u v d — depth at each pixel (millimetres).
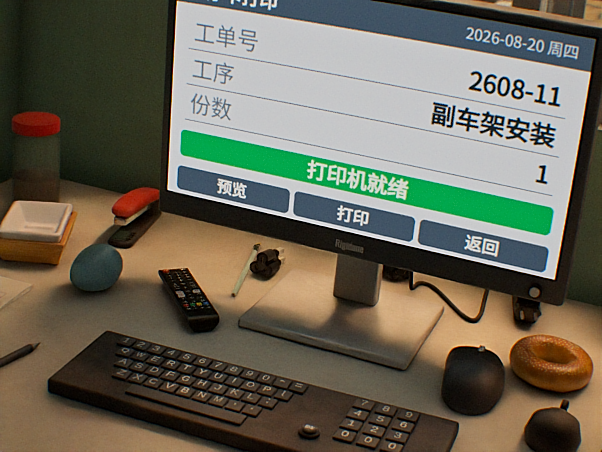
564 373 1265
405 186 1311
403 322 1394
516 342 1323
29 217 1562
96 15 1705
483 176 1270
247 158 1381
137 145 1750
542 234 1263
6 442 1091
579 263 1530
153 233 1623
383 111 1292
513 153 1247
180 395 1170
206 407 1150
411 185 1308
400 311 1423
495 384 1229
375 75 1282
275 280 1508
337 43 1288
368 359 1315
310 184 1359
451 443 1138
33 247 1470
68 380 1181
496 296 1518
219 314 1399
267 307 1402
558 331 1432
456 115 1260
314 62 1307
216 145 1392
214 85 1367
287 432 1125
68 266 1492
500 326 1432
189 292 1406
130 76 1715
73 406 1167
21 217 1554
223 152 1392
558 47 1190
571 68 1191
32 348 1263
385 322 1390
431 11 1233
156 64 1691
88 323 1345
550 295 1284
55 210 1564
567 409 1246
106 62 1724
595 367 1346
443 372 1306
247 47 1334
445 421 1169
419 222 1318
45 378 1215
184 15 1353
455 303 1487
